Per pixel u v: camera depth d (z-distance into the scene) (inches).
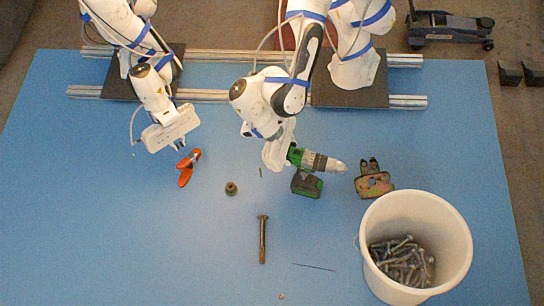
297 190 68.12
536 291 96.09
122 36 56.48
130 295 62.57
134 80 60.84
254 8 138.93
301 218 67.09
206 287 62.71
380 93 75.17
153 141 65.60
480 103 75.74
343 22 66.46
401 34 131.77
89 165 72.67
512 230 65.12
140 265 64.53
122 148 73.99
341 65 73.07
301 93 52.72
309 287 62.22
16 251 66.21
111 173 71.83
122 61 75.80
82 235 67.02
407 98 74.82
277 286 62.44
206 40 133.35
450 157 71.09
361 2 61.36
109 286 63.27
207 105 77.53
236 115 76.33
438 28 124.62
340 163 61.51
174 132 66.78
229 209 68.18
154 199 69.40
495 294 60.98
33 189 70.95
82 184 71.07
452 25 125.69
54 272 64.51
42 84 80.93
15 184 71.49
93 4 53.95
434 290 50.59
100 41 134.56
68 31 136.91
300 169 64.52
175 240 66.13
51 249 66.16
